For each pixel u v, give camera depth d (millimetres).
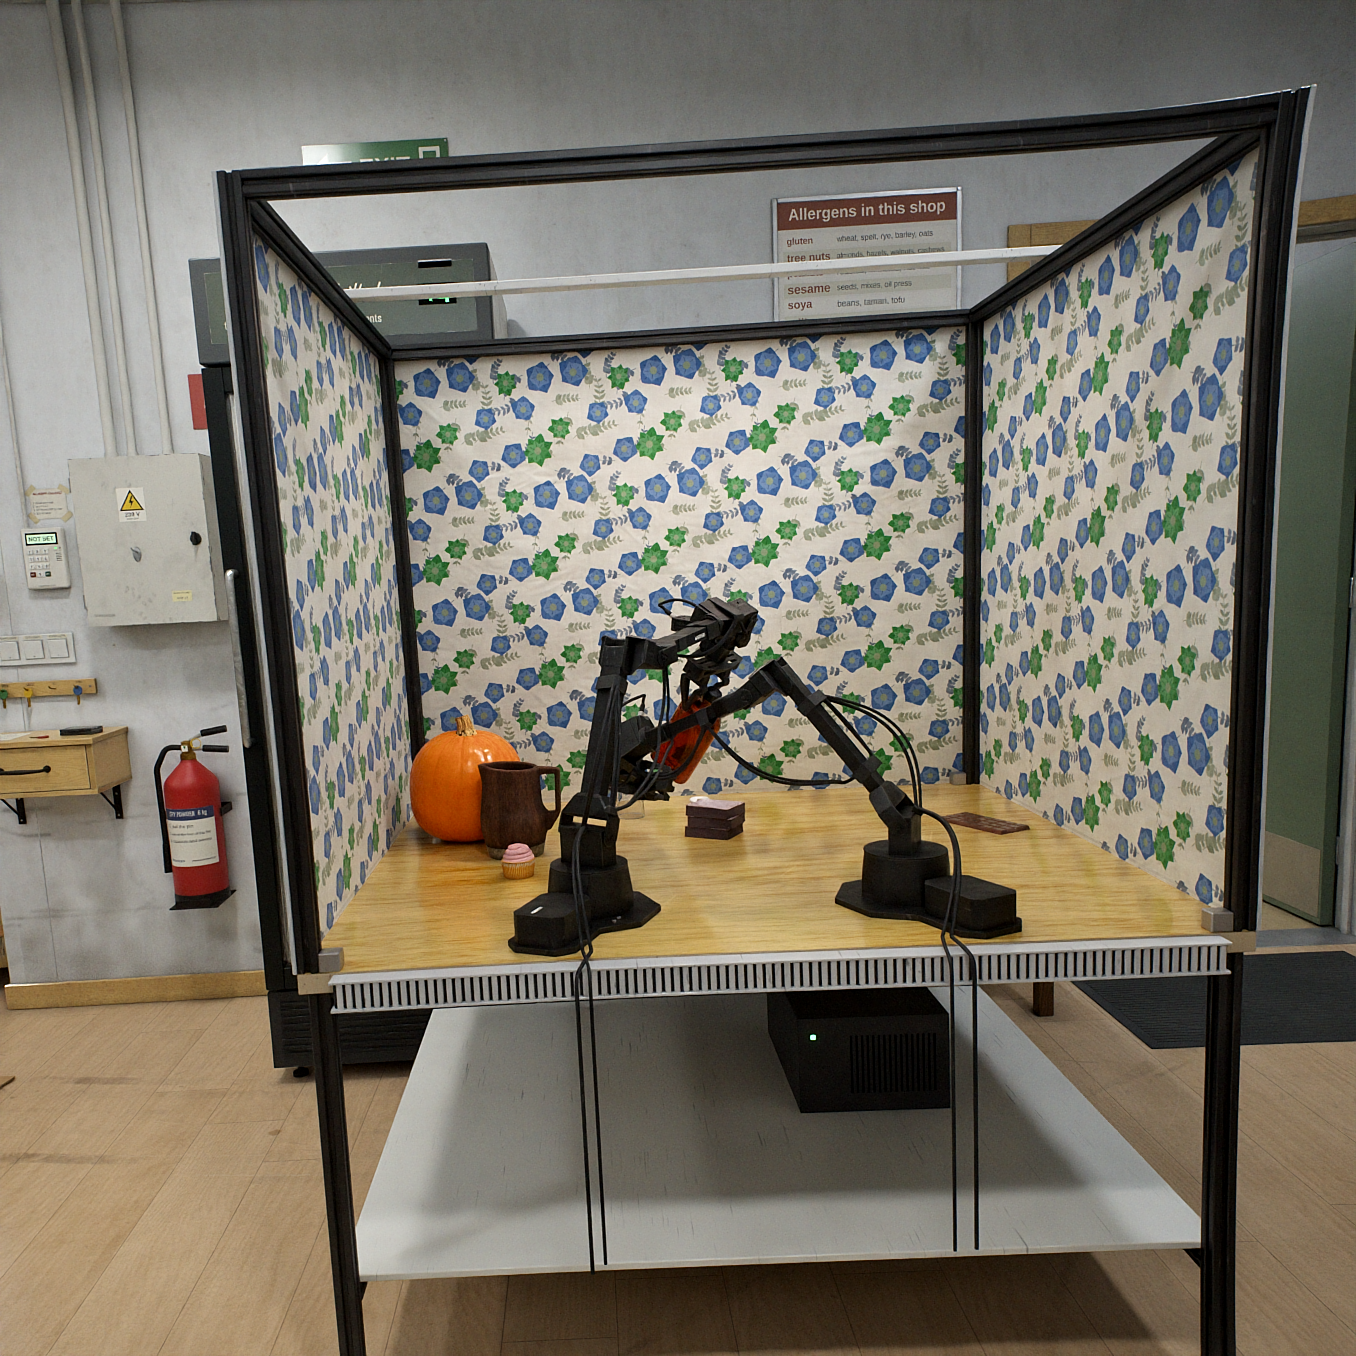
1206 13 3013
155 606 3131
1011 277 3100
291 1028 2789
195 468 3072
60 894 3400
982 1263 1972
